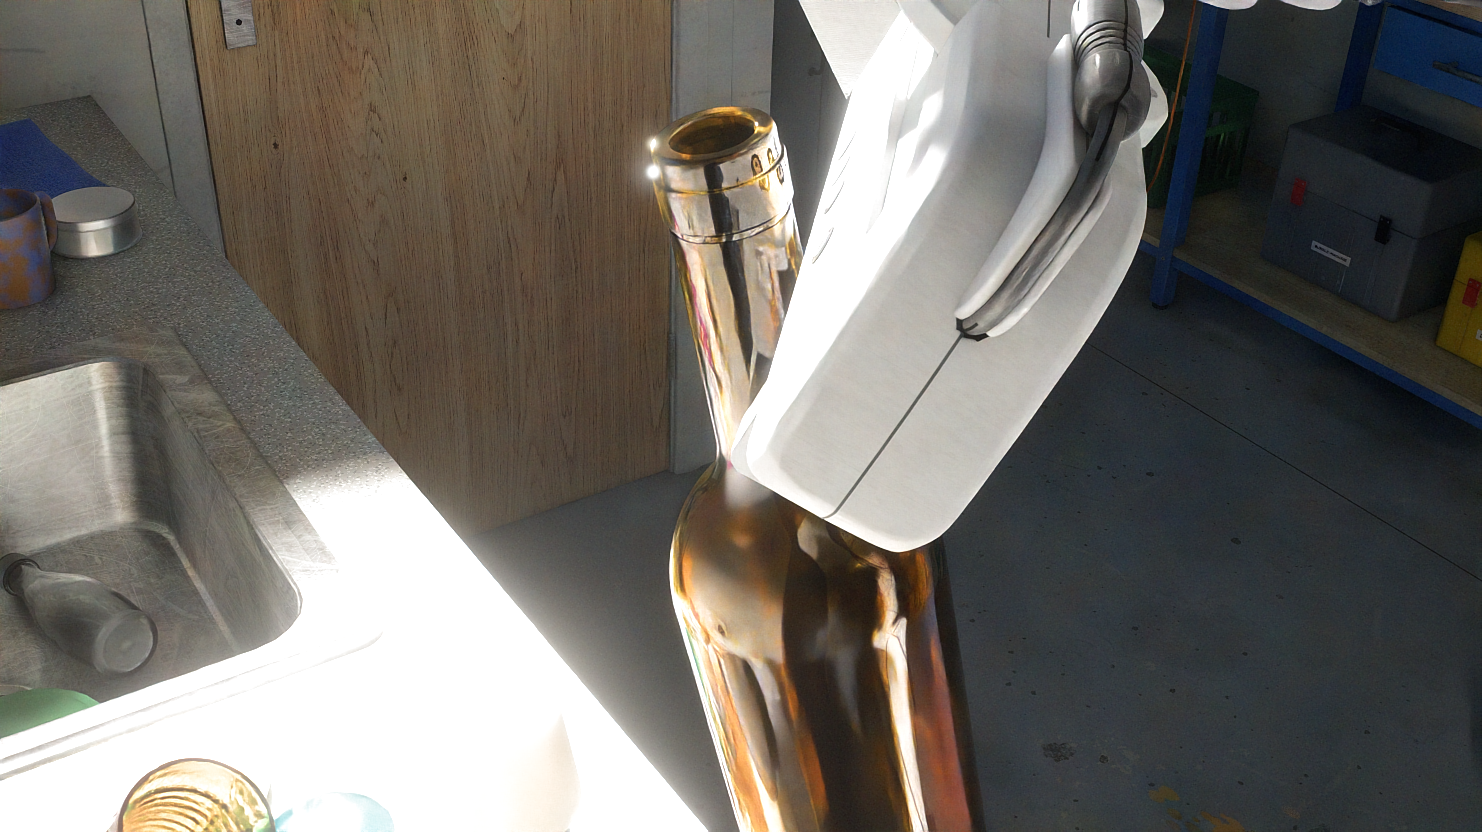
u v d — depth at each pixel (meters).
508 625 1.099
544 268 2.512
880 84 0.350
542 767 0.859
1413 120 3.492
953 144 0.235
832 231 0.300
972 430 0.248
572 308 2.582
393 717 1.016
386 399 2.454
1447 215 3.072
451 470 2.594
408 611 1.108
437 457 2.565
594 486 2.796
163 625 1.343
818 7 0.302
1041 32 0.297
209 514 1.306
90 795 0.887
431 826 0.937
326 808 0.837
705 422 2.864
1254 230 3.515
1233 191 3.701
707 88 2.515
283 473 1.249
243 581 1.255
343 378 2.391
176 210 1.664
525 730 0.853
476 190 2.371
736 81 2.542
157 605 1.366
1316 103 3.700
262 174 2.161
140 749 0.922
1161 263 3.459
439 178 2.325
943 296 0.238
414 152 2.281
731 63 2.519
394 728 1.007
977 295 0.231
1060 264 0.225
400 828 0.813
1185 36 3.977
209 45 2.034
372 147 2.238
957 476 0.252
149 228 1.625
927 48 0.328
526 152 2.391
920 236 0.235
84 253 1.559
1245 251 3.418
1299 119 3.754
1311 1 0.269
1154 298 3.507
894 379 0.245
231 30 2.036
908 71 0.331
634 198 2.549
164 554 1.428
